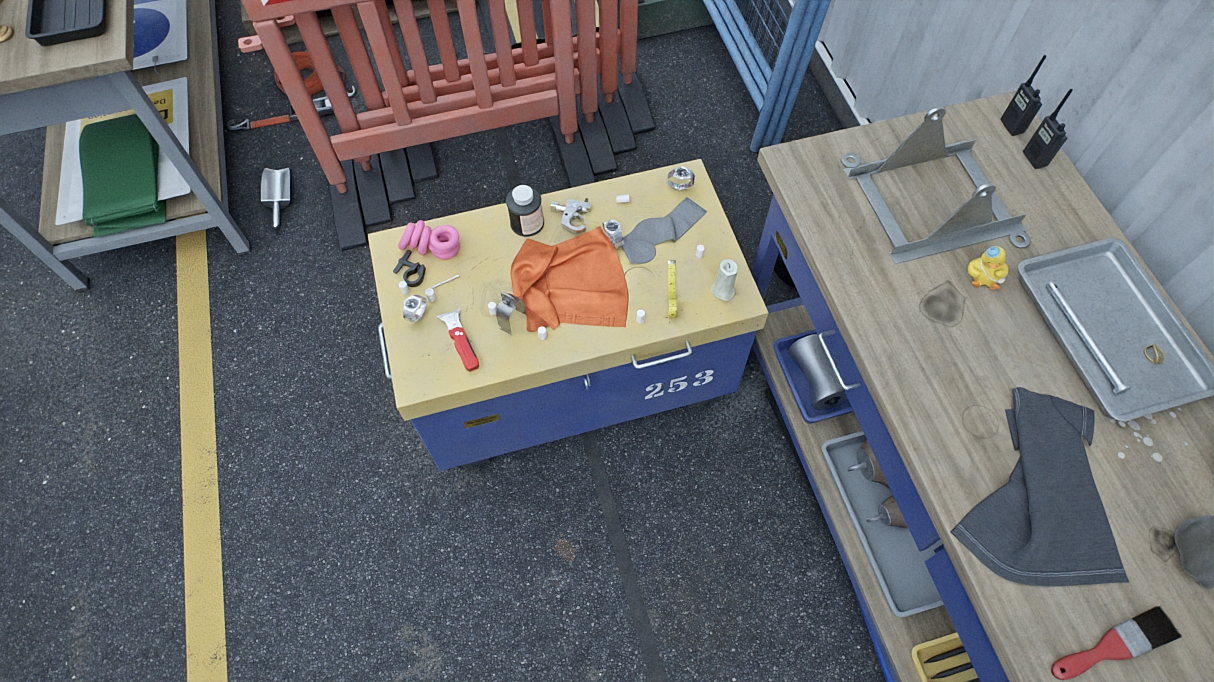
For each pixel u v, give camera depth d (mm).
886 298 1607
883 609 1950
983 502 1398
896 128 1825
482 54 2451
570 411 2163
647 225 2088
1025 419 1451
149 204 2478
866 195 1724
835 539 2076
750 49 2936
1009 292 1612
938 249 1660
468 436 2117
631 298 1984
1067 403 1485
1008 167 1767
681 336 1939
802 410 2151
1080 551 1357
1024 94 1735
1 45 1975
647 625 2141
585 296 1974
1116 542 1369
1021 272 1593
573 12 3249
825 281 1628
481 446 2199
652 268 2026
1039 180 1749
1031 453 1421
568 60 2556
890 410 1489
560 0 2353
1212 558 1303
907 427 1473
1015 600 1324
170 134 2247
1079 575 1337
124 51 1962
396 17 3269
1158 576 1341
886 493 2086
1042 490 1379
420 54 2478
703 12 3200
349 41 2449
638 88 3027
